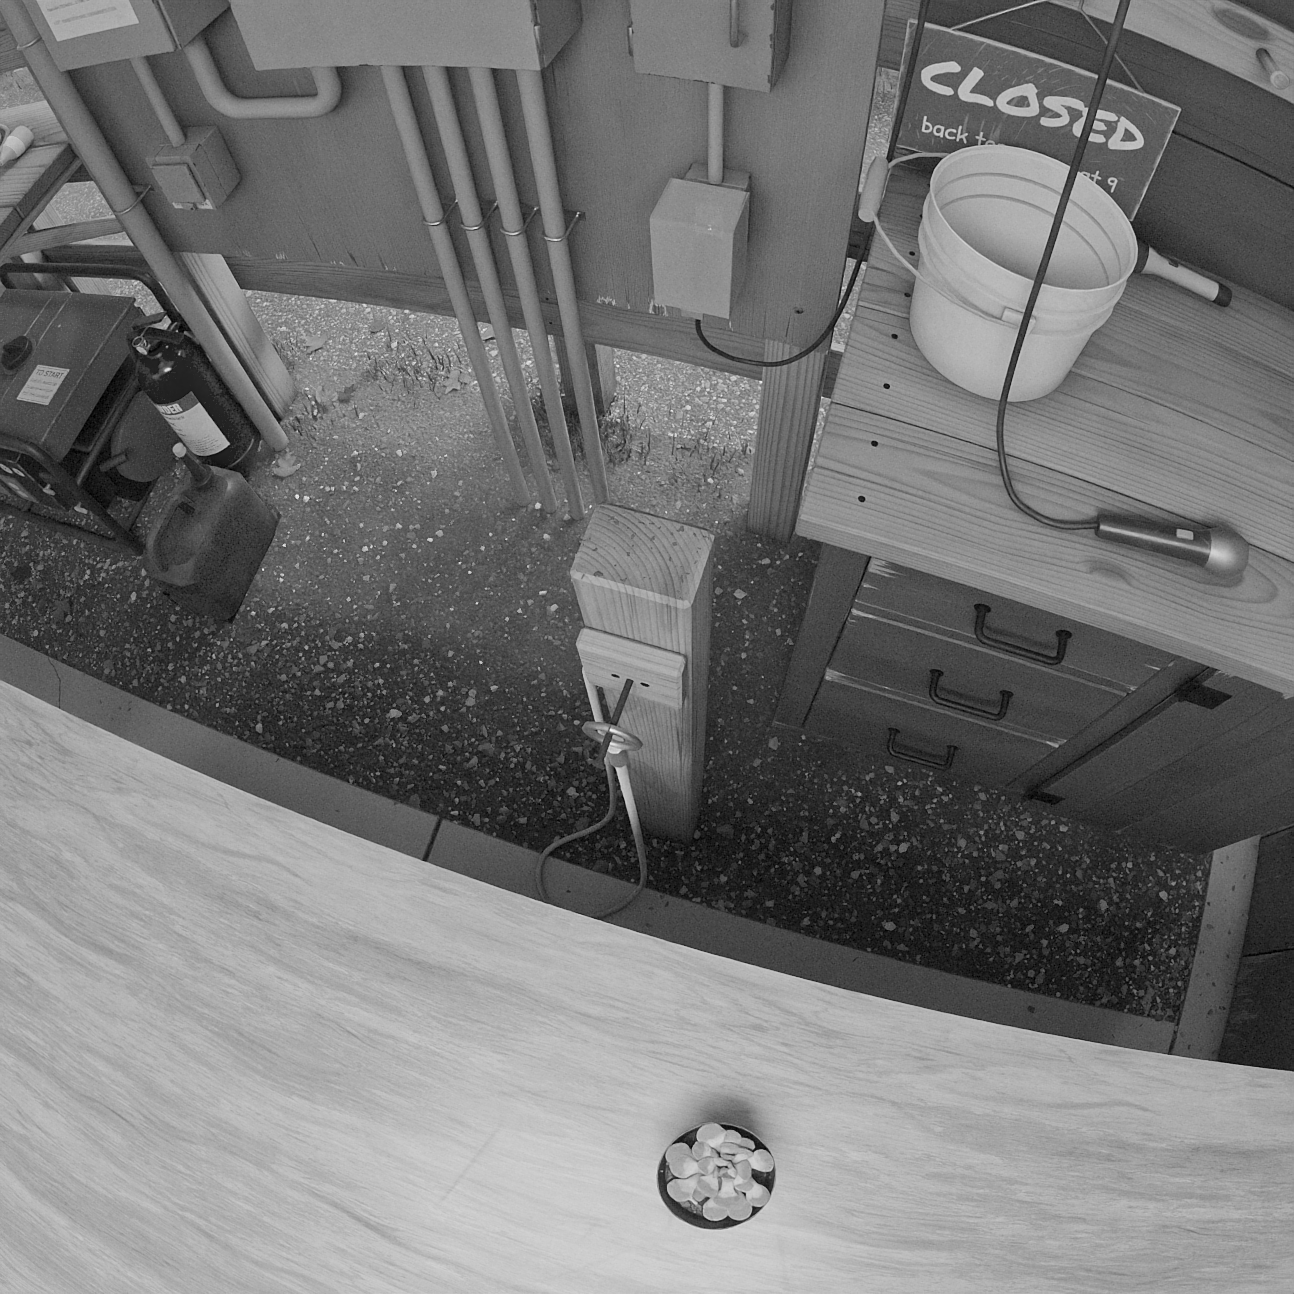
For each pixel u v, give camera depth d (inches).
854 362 34.63
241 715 68.64
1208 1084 25.37
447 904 29.33
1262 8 21.82
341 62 31.14
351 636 70.52
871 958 60.03
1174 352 34.65
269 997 28.32
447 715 67.89
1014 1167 25.15
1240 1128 24.56
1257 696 33.72
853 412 33.77
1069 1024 57.19
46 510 77.31
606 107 36.04
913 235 37.35
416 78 36.54
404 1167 26.18
